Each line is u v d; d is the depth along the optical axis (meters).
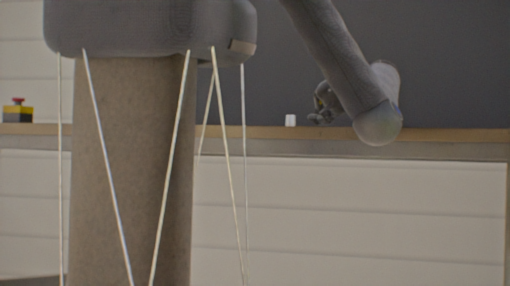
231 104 4.829
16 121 4.197
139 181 3.275
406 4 4.530
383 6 4.569
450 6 4.458
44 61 5.259
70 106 5.195
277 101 4.744
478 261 4.424
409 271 4.534
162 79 3.263
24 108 4.211
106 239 3.311
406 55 4.525
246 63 4.806
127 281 3.280
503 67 4.368
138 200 3.274
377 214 4.593
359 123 3.342
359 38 4.606
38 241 5.246
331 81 3.370
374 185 4.602
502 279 4.384
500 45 4.375
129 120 3.292
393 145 3.586
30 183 5.272
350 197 4.641
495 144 3.456
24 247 5.276
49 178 5.231
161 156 3.259
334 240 4.664
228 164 3.369
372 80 3.350
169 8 3.187
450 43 4.454
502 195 4.393
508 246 3.433
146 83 3.275
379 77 3.601
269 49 4.765
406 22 4.528
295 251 4.732
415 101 4.505
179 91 3.265
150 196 3.263
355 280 4.624
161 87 3.263
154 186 3.261
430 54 4.486
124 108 3.299
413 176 4.537
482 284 4.415
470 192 4.443
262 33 4.779
